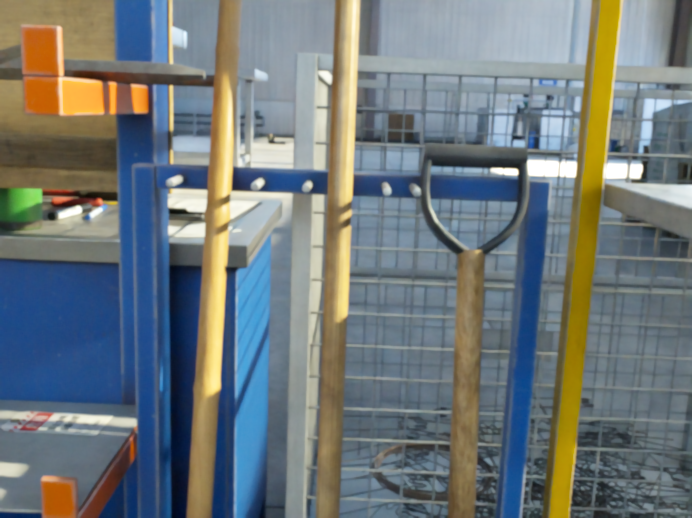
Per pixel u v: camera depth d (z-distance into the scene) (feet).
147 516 3.465
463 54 80.898
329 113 5.938
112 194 5.679
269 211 5.483
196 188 3.169
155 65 2.985
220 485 4.500
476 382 3.067
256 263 5.115
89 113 2.871
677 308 14.616
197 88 81.925
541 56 80.791
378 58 3.419
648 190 2.853
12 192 4.264
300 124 3.468
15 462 3.306
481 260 3.066
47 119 4.016
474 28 80.365
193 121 80.082
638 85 3.466
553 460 3.391
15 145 3.995
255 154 54.206
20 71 2.995
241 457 4.733
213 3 80.130
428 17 80.204
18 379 4.385
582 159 3.132
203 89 81.944
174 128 82.746
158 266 3.274
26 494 3.044
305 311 3.640
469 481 3.060
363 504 5.736
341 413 3.109
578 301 3.243
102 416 3.808
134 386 3.968
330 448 3.093
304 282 3.612
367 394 9.633
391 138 82.193
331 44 80.864
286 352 11.147
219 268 3.015
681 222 2.396
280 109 82.209
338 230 3.059
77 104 2.741
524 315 3.258
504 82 81.364
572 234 3.227
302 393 3.721
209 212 3.035
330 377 3.083
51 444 3.489
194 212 5.059
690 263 19.251
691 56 78.117
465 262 3.063
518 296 3.250
